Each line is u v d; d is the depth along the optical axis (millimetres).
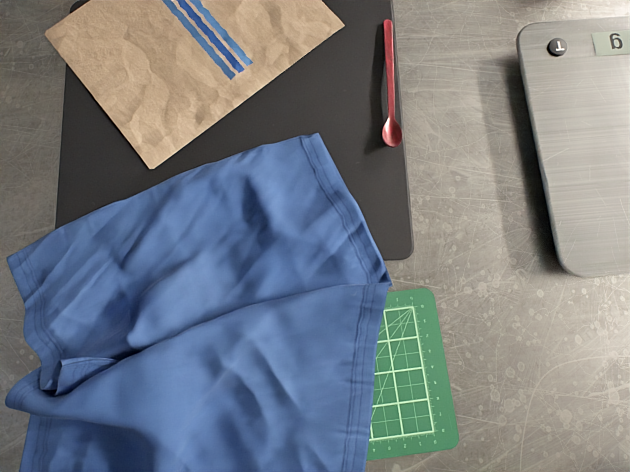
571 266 347
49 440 338
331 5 409
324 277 361
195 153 382
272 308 335
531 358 353
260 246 353
